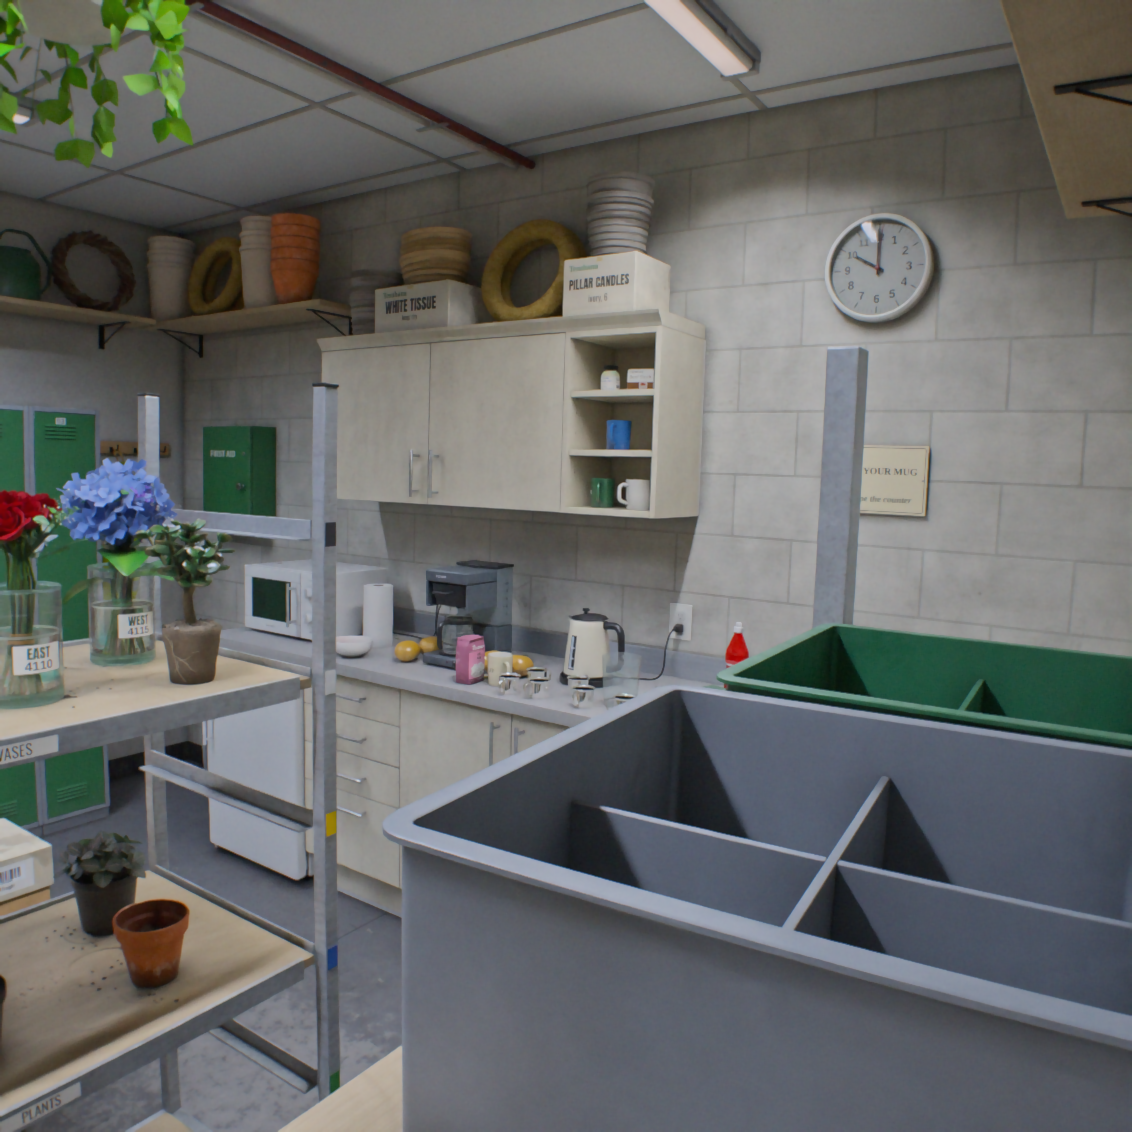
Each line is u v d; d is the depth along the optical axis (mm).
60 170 3424
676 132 2889
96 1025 1291
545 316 2985
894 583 2600
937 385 2495
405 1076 414
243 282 3807
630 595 3105
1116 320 2233
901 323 2538
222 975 1447
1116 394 2246
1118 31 1147
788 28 2204
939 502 2514
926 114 2454
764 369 2779
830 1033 308
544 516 3287
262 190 3690
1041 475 2360
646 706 636
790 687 694
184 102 2762
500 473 2995
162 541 1330
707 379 2890
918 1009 292
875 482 2598
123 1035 1272
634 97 2674
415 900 401
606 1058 356
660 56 2394
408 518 3671
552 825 529
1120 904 540
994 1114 282
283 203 3876
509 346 2940
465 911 387
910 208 2500
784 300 2728
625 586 3114
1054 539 2352
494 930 380
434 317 3122
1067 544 2335
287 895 3238
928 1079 292
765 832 656
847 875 464
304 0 2128
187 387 4481
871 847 563
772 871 485
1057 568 2353
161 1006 1350
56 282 3815
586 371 2900
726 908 500
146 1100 2121
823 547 1058
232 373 4266
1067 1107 270
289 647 3289
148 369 4334
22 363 3827
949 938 440
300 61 2404
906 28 2167
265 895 3229
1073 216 1983
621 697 2544
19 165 3356
